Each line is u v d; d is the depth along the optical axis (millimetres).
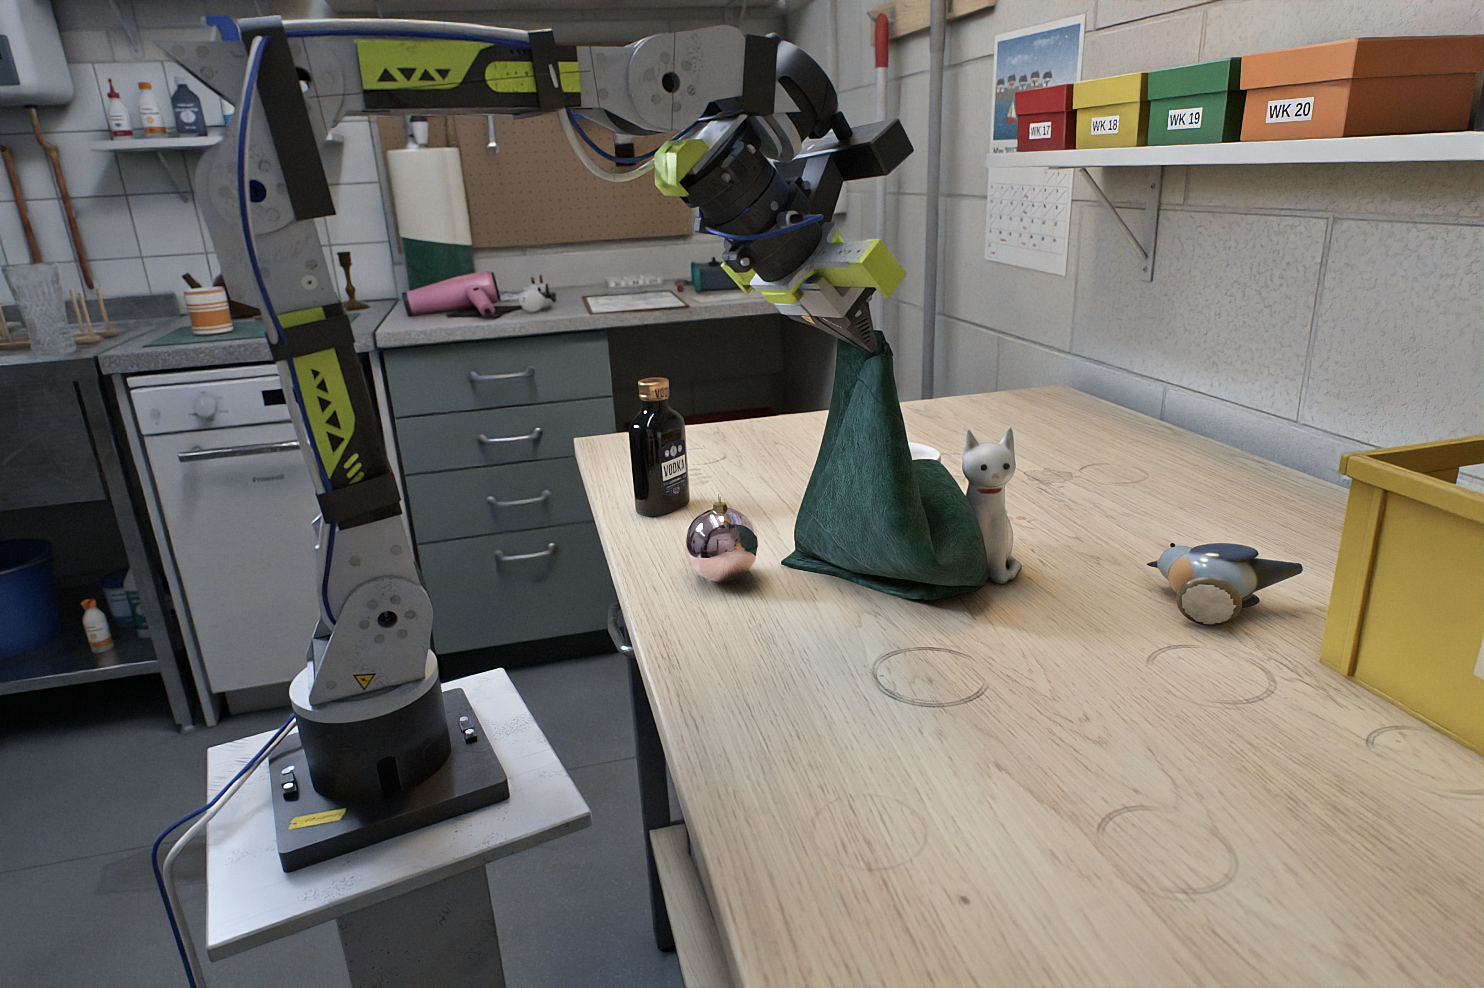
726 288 2412
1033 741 585
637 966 1520
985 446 772
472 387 2141
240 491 2067
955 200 1769
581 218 2609
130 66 2270
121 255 2389
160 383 1964
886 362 738
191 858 1818
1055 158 1129
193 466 2028
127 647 2232
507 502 2203
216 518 2073
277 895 564
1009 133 1555
